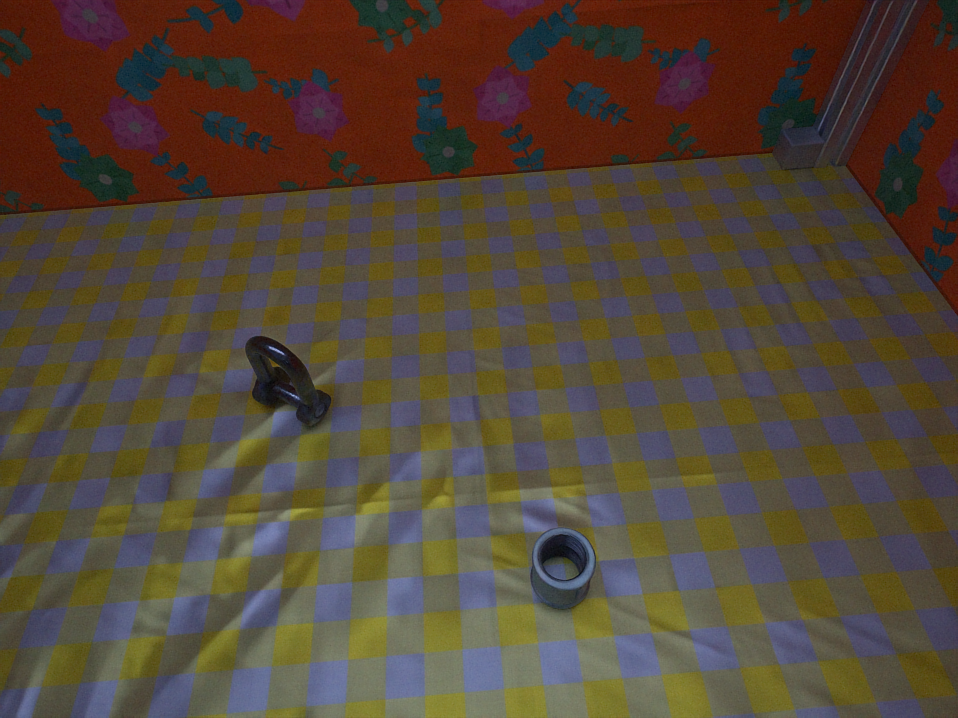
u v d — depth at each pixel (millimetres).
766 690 409
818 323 601
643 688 413
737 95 709
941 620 431
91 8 589
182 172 737
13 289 682
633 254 673
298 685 424
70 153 707
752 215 704
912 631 428
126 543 493
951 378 555
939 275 618
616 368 578
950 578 448
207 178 746
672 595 449
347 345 610
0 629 456
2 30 598
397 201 748
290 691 421
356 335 618
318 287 663
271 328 629
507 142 736
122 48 620
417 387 575
